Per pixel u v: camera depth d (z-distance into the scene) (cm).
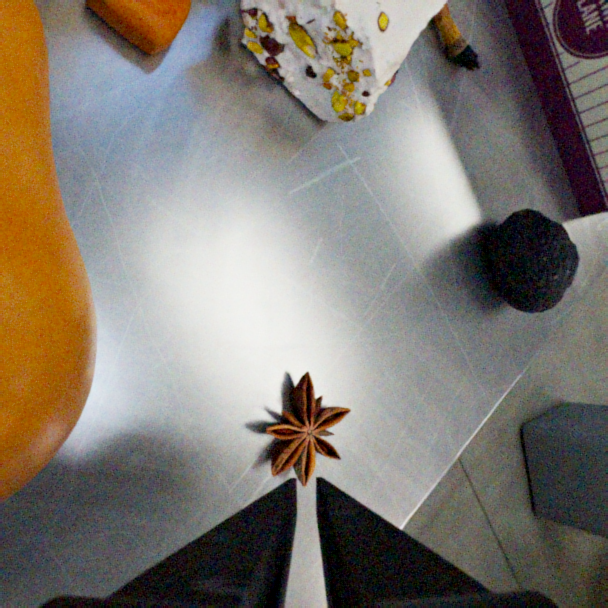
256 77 16.2
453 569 6.9
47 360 6.7
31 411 6.6
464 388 20.7
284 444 14.9
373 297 18.2
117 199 13.1
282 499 10.0
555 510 164.4
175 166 14.2
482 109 23.8
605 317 221.2
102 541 12.0
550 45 25.4
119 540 12.3
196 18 15.1
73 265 7.9
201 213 14.5
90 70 13.1
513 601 5.0
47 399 6.8
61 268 7.4
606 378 215.5
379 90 15.3
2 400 6.2
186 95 14.7
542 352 187.3
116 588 12.1
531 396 179.7
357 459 17.0
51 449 7.5
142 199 13.5
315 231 17.0
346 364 17.1
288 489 10.7
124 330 12.9
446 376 20.1
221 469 14.0
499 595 5.2
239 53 15.9
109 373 12.6
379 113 19.5
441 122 21.8
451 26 21.7
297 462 14.9
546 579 173.1
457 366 20.6
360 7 13.5
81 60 13.0
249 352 15.0
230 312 14.7
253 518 9.0
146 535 12.7
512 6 25.9
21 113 8.5
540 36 25.6
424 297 19.9
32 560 11.2
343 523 8.7
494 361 22.2
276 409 15.3
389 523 8.6
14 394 6.3
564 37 24.8
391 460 17.9
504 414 168.9
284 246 16.1
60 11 12.8
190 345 13.9
